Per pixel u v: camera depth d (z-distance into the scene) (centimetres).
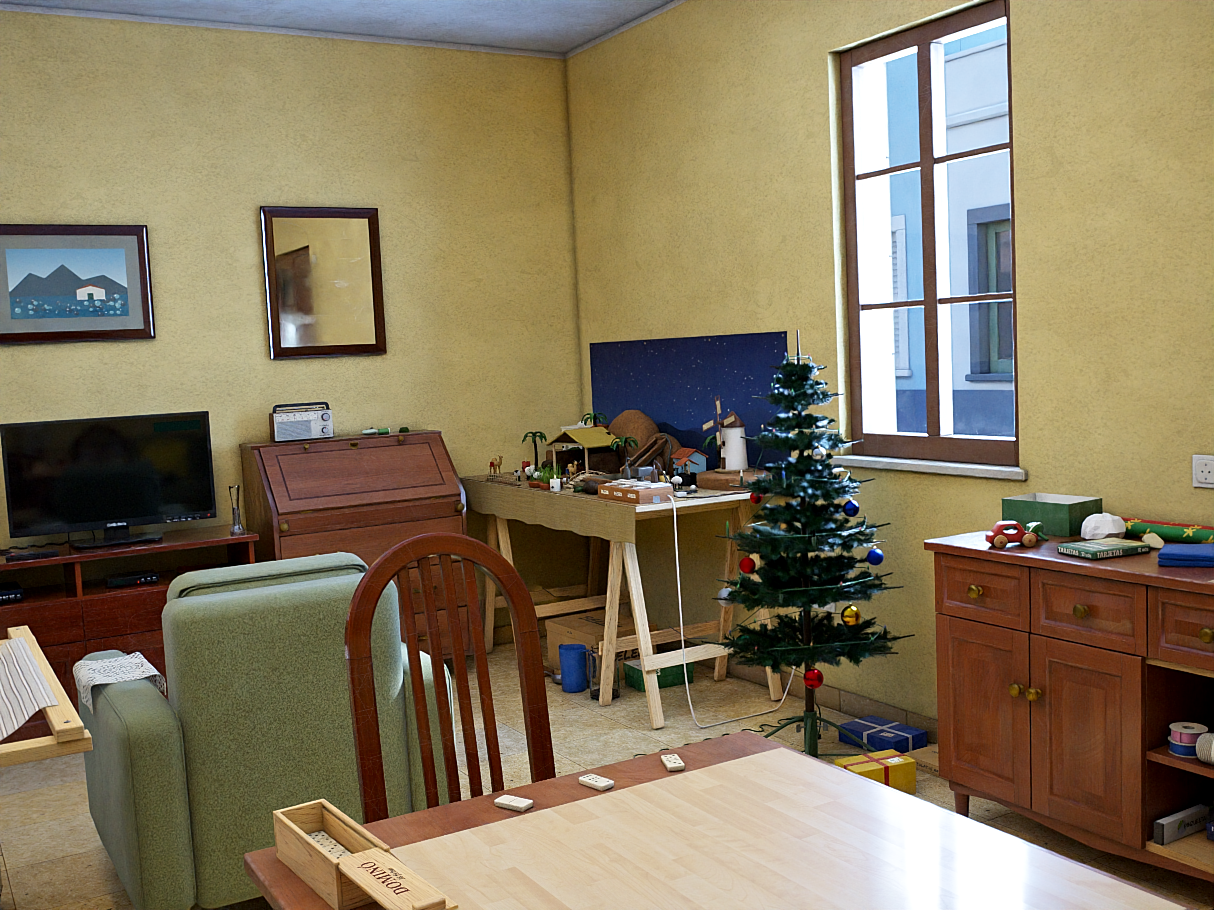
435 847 143.9
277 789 270.9
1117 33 314.7
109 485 448.7
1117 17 314.3
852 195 413.0
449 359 540.5
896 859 134.3
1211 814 281.5
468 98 538.4
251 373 496.1
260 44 490.7
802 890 127.8
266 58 492.3
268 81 493.2
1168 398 311.6
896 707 408.4
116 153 465.1
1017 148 345.8
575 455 519.2
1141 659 270.2
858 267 413.9
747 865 134.7
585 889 130.6
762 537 362.1
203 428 463.3
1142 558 282.6
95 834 349.1
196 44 478.0
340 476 481.5
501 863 138.4
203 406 487.0
